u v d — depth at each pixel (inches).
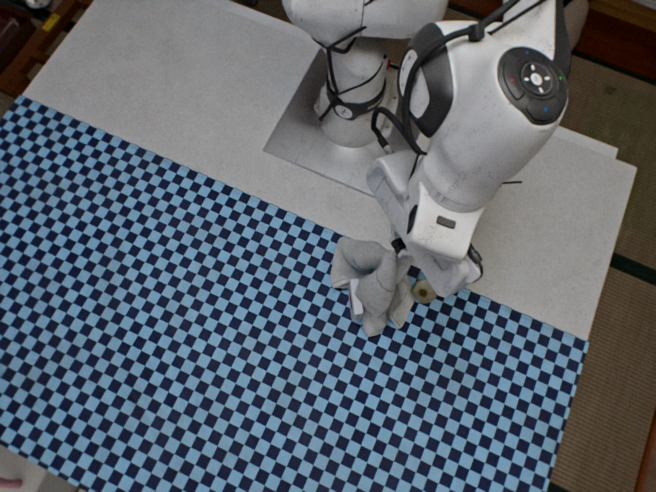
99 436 32.55
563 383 33.71
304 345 34.45
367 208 37.74
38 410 33.05
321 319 35.03
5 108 73.87
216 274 36.03
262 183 38.36
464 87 15.51
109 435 32.58
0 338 34.54
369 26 26.50
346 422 32.88
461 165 16.38
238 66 41.76
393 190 22.68
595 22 79.20
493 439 32.58
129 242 36.78
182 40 42.58
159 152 39.18
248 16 43.56
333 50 28.16
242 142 39.49
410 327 34.87
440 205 18.43
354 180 37.99
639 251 67.15
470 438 32.59
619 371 62.17
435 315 35.14
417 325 34.92
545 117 14.25
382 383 33.67
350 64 29.89
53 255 36.45
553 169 38.83
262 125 39.98
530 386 33.64
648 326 63.96
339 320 35.01
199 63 41.84
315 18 26.36
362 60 30.20
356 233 37.10
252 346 34.42
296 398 33.35
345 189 38.23
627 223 68.42
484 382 33.71
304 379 33.74
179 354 34.23
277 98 40.78
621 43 77.93
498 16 15.41
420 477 31.85
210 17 43.36
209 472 31.90
